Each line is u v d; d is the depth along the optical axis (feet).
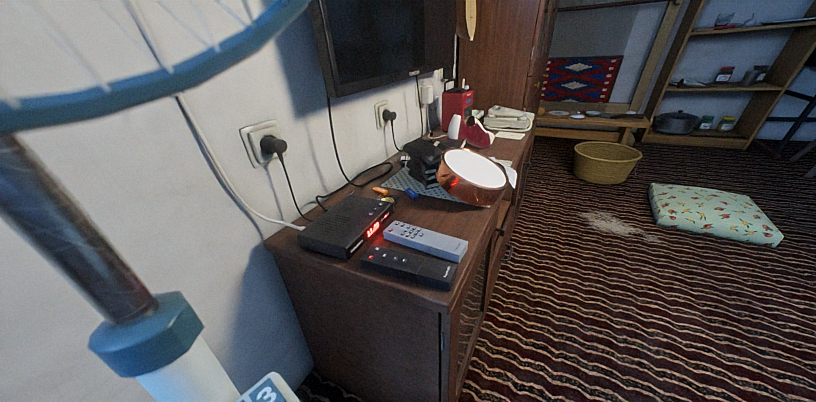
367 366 2.293
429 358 1.834
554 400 2.625
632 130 9.046
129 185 1.388
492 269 2.949
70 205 0.585
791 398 2.687
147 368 0.726
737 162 6.858
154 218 1.494
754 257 4.169
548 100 9.053
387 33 2.356
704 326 3.253
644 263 4.087
